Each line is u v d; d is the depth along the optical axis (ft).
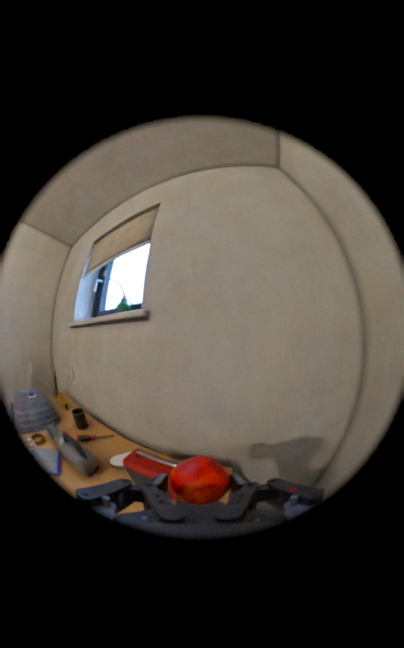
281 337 1.088
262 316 1.152
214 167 1.527
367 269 0.547
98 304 2.623
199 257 1.373
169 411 1.307
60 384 2.372
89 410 1.781
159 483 0.177
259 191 1.241
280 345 1.084
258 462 0.957
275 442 0.957
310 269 1.033
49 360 2.526
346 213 0.478
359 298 0.797
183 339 1.333
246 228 1.257
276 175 1.161
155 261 1.535
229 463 1.048
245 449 1.035
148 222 1.787
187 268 1.397
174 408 1.295
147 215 1.836
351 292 0.850
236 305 1.225
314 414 0.880
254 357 1.140
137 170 1.322
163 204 1.693
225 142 0.738
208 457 0.315
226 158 1.219
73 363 2.008
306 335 1.017
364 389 0.604
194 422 1.222
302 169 0.603
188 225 1.470
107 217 2.350
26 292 1.520
